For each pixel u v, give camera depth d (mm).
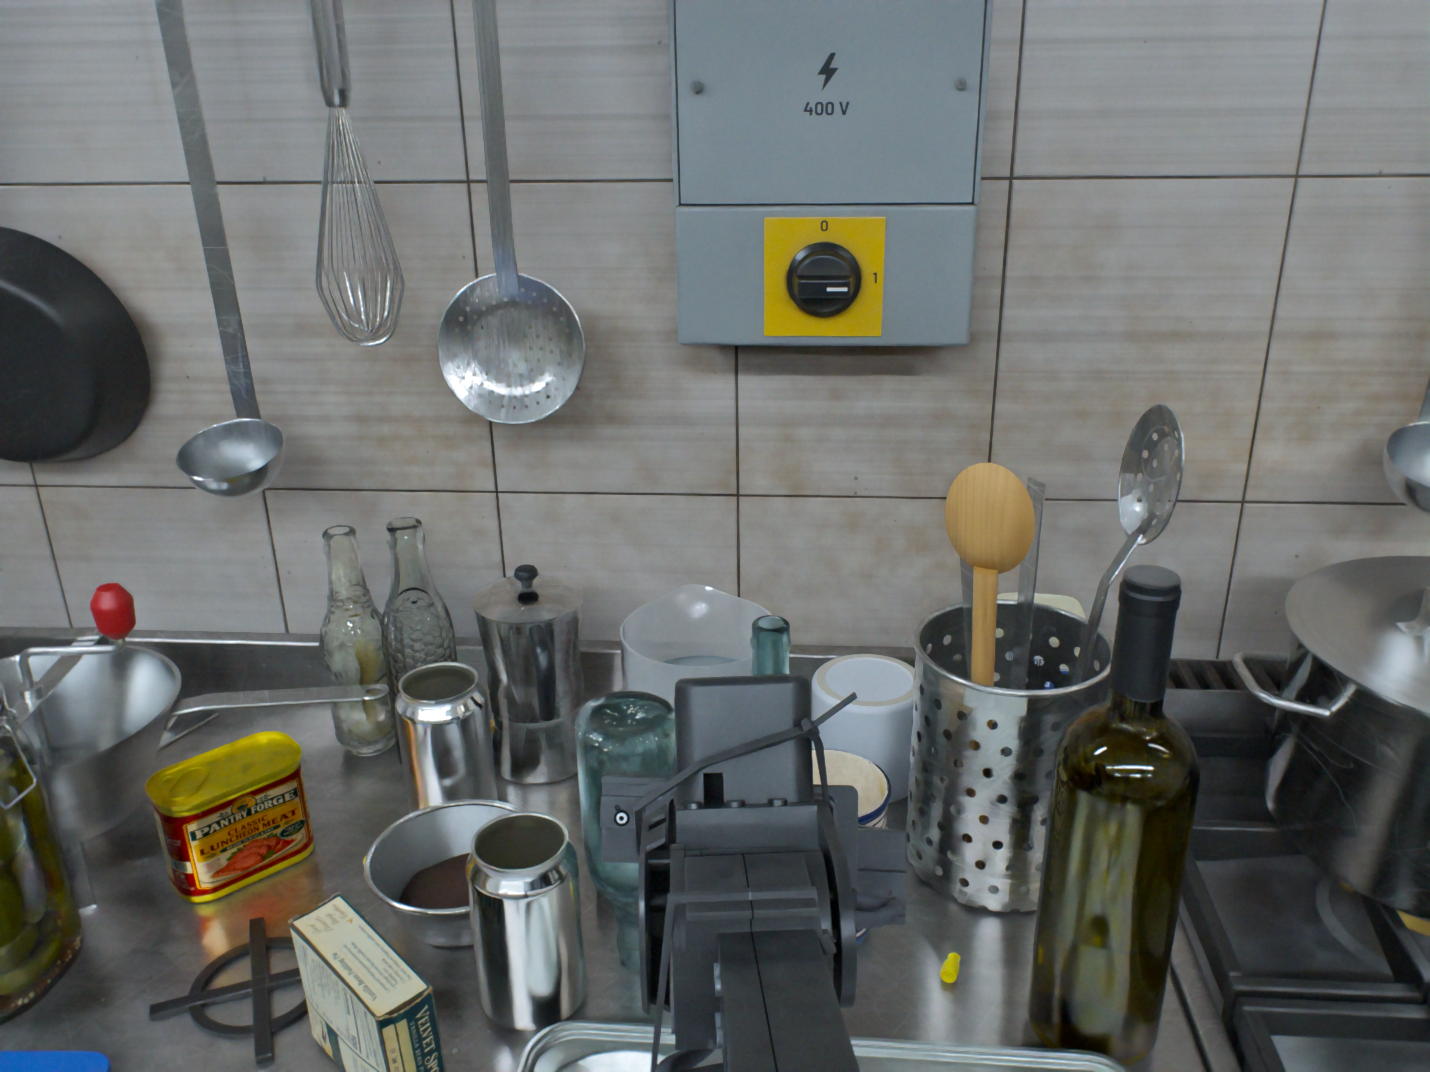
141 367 1004
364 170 881
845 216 861
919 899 860
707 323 899
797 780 505
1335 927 889
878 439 1001
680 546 1053
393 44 910
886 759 944
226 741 1058
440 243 966
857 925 527
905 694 942
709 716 506
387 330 997
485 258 968
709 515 1039
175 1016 771
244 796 860
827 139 842
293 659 1099
